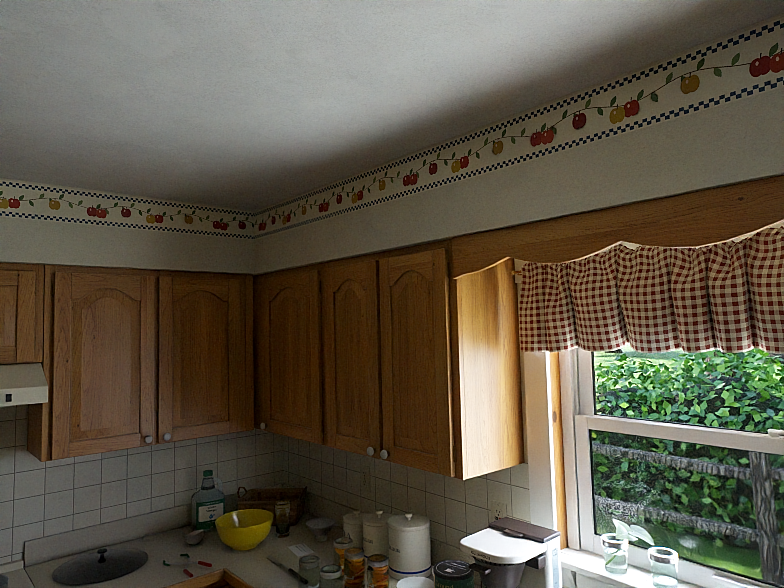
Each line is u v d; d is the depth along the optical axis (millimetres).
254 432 3069
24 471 2394
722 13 1113
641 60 1297
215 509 2721
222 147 1824
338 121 1620
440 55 1244
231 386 2656
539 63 1295
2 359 2097
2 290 2114
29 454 2409
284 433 2530
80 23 1092
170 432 2464
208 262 2610
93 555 2373
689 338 1485
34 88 1371
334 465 2796
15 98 1427
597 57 1275
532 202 1542
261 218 2713
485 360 1855
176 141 1759
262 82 1357
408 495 2386
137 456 2680
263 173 2132
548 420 1867
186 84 1361
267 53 1218
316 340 2352
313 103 1488
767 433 1511
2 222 2114
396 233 1966
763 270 1363
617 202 1359
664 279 1537
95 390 2287
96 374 2293
